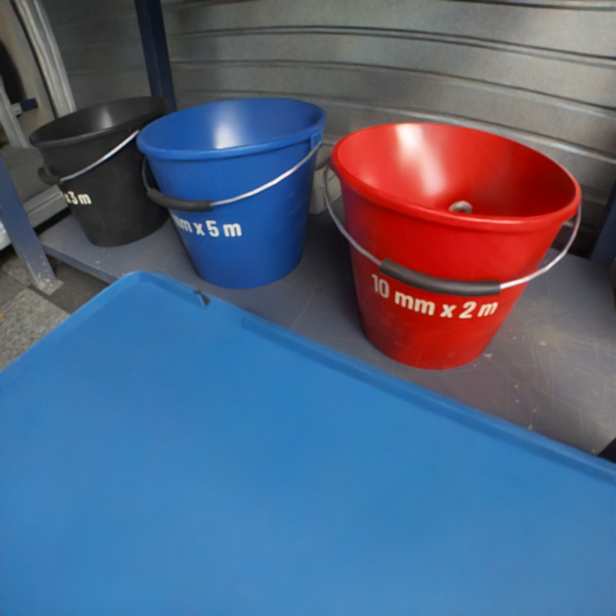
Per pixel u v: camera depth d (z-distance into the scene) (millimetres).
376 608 155
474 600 154
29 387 251
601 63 590
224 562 172
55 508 186
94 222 721
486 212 561
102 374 262
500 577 161
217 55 954
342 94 881
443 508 192
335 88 879
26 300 825
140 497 196
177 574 166
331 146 892
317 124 522
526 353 541
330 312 615
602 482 192
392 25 725
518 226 324
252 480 207
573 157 714
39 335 736
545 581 157
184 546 177
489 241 345
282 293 650
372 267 444
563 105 666
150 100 769
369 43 773
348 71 837
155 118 666
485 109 750
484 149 523
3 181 681
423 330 463
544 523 179
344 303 630
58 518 182
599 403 466
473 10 636
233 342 286
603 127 648
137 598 155
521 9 597
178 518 189
